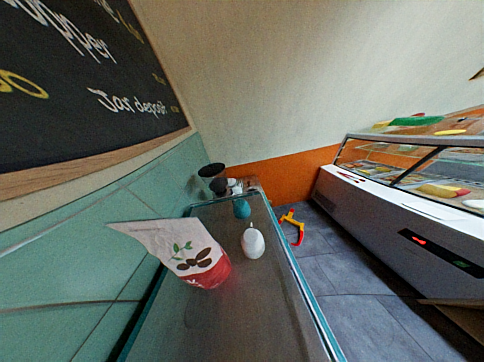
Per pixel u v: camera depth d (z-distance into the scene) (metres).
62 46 0.313
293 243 1.485
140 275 0.333
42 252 0.222
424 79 1.190
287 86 1.001
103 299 0.272
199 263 0.202
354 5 0.865
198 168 0.893
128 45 0.500
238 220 0.437
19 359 0.214
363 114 1.265
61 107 0.268
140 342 0.261
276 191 1.835
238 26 0.803
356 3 0.863
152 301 0.300
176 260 0.199
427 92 1.260
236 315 0.251
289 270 0.290
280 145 1.328
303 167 1.593
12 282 0.207
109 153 0.301
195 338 0.244
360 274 1.247
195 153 0.898
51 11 0.327
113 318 0.286
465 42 1.108
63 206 0.242
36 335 0.220
